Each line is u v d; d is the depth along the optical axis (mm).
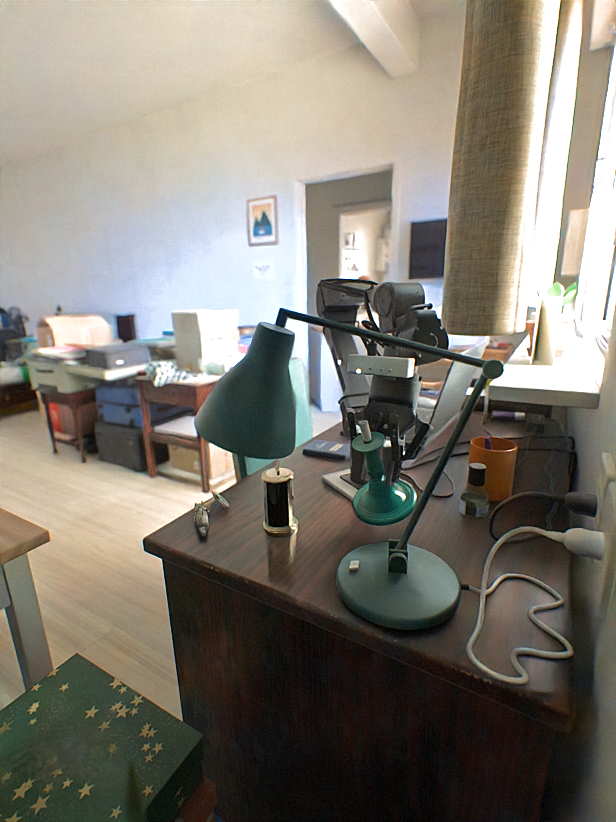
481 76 688
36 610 794
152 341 3524
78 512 2299
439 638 469
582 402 738
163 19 2885
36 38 3062
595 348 1264
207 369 2603
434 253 3205
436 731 481
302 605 528
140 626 1489
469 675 428
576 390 746
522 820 451
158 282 4921
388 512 632
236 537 674
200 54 3310
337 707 556
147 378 2529
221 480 2575
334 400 4155
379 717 521
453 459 969
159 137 4401
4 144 5107
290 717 612
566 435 1114
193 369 2752
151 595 1643
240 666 644
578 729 489
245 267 4241
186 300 4763
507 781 449
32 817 520
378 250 7811
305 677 574
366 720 534
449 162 3090
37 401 4869
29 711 655
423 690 477
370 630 484
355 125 3366
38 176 5589
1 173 6002
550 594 533
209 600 644
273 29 3020
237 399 472
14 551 719
